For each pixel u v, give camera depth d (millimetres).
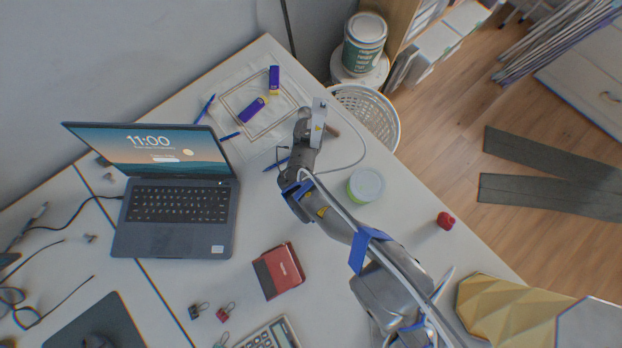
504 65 1693
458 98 1615
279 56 806
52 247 632
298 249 640
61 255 627
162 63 682
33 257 624
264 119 741
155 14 579
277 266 570
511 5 1832
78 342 572
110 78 617
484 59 1705
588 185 1457
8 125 542
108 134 513
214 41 745
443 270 632
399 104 1596
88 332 578
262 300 606
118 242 623
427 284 237
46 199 665
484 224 1391
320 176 695
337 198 679
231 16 721
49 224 647
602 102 1454
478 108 1597
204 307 599
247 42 838
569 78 1500
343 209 299
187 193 660
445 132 1546
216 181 671
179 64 721
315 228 655
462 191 1442
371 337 587
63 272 616
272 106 753
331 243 646
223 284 614
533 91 1639
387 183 693
